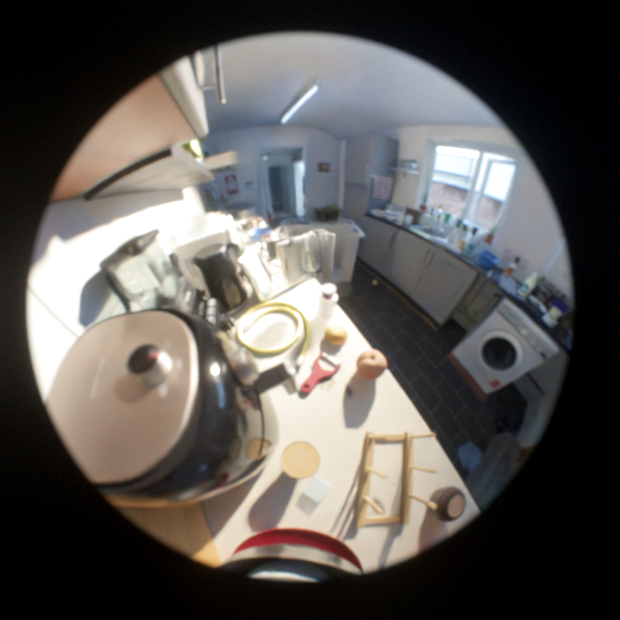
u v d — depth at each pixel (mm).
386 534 94
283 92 776
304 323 515
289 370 241
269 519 142
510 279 678
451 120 534
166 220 507
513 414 533
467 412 762
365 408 310
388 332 1508
